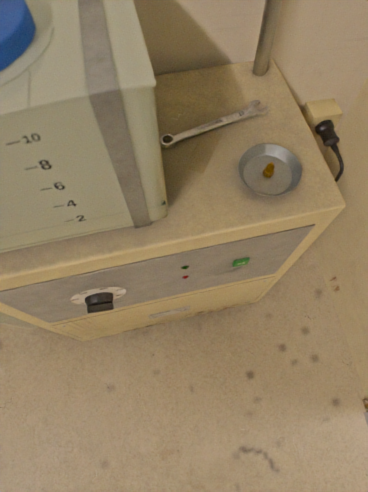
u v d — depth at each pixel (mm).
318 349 930
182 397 891
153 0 410
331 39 518
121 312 669
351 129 716
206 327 960
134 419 872
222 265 520
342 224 843
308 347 932
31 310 517
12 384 909
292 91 622
